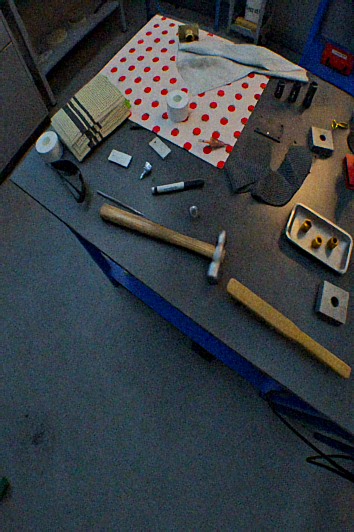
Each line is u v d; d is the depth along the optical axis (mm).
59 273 1423
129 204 555
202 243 498
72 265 1438
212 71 693
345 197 554
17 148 1629
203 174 577
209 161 585
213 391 1212
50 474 1089
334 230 513
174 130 619
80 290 1388
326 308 452
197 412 1182
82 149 584
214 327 466
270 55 709
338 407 414
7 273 1428
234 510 1039
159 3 2387
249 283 492
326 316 454
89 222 542
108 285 1395
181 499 1060
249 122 630
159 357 1268
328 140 585
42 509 1035
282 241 520
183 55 721
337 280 490
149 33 770
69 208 555
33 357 1271
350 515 1001
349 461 1081
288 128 624
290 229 525
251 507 1040
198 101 653
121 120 625
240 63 702
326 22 1755
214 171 580
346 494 1034
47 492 1061
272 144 606
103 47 2134
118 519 1031
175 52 729
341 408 413
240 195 557
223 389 1214
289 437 1133
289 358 445
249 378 1043
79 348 1286
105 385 1227
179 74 692
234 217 540
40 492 1060
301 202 550
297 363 441
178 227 534
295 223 531
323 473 1072
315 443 1118
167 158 594
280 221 535
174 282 495
